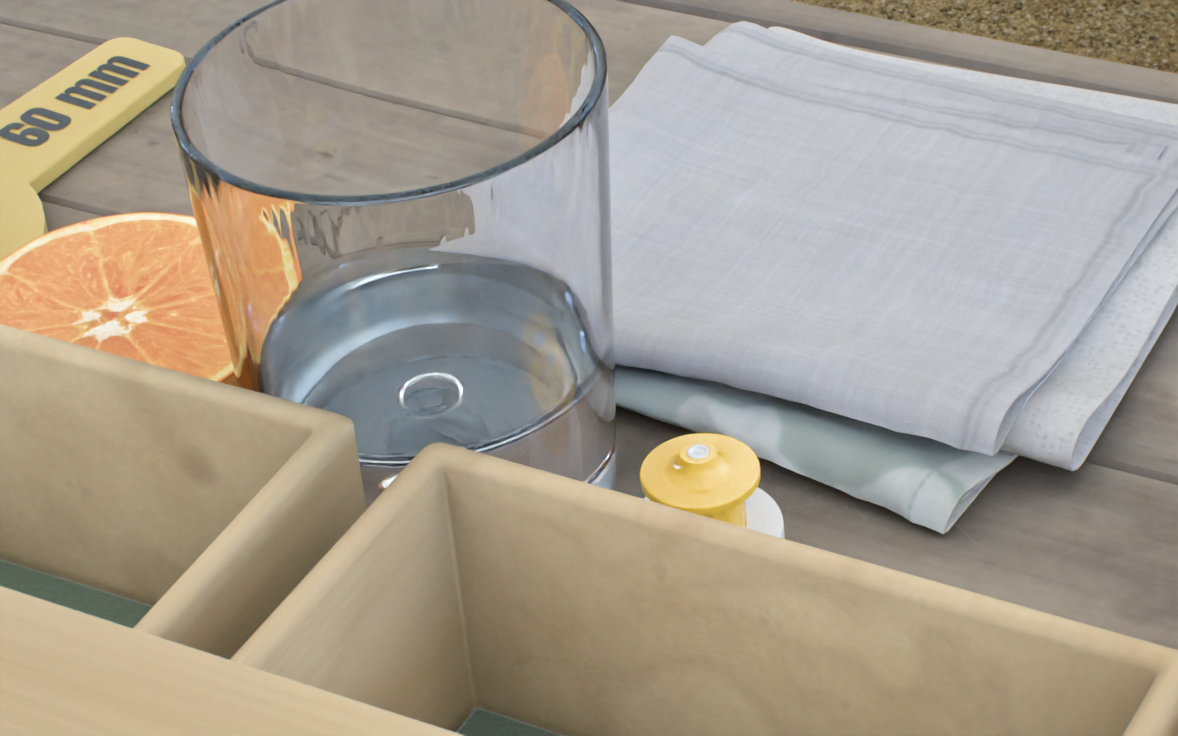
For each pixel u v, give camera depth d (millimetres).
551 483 534
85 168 755
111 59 786
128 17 815
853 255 671
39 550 615
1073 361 640
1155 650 485
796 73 737
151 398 572
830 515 620
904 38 769
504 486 537
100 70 782
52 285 655
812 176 698
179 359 630
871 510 620
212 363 628
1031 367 627
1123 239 667
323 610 518
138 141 763
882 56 758
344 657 527
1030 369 626
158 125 768
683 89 728
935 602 501
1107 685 490
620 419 652
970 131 707
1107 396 627
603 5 797
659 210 691
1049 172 690
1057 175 689
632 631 541
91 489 596
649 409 644
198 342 634
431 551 547
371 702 539
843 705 524
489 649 563
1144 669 484
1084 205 678
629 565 532
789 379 626
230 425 565
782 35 757
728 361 632
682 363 637
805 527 617
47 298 651
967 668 504
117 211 738
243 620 535
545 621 551
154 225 669
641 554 529
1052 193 683
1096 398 625
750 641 527
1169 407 638
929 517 610
